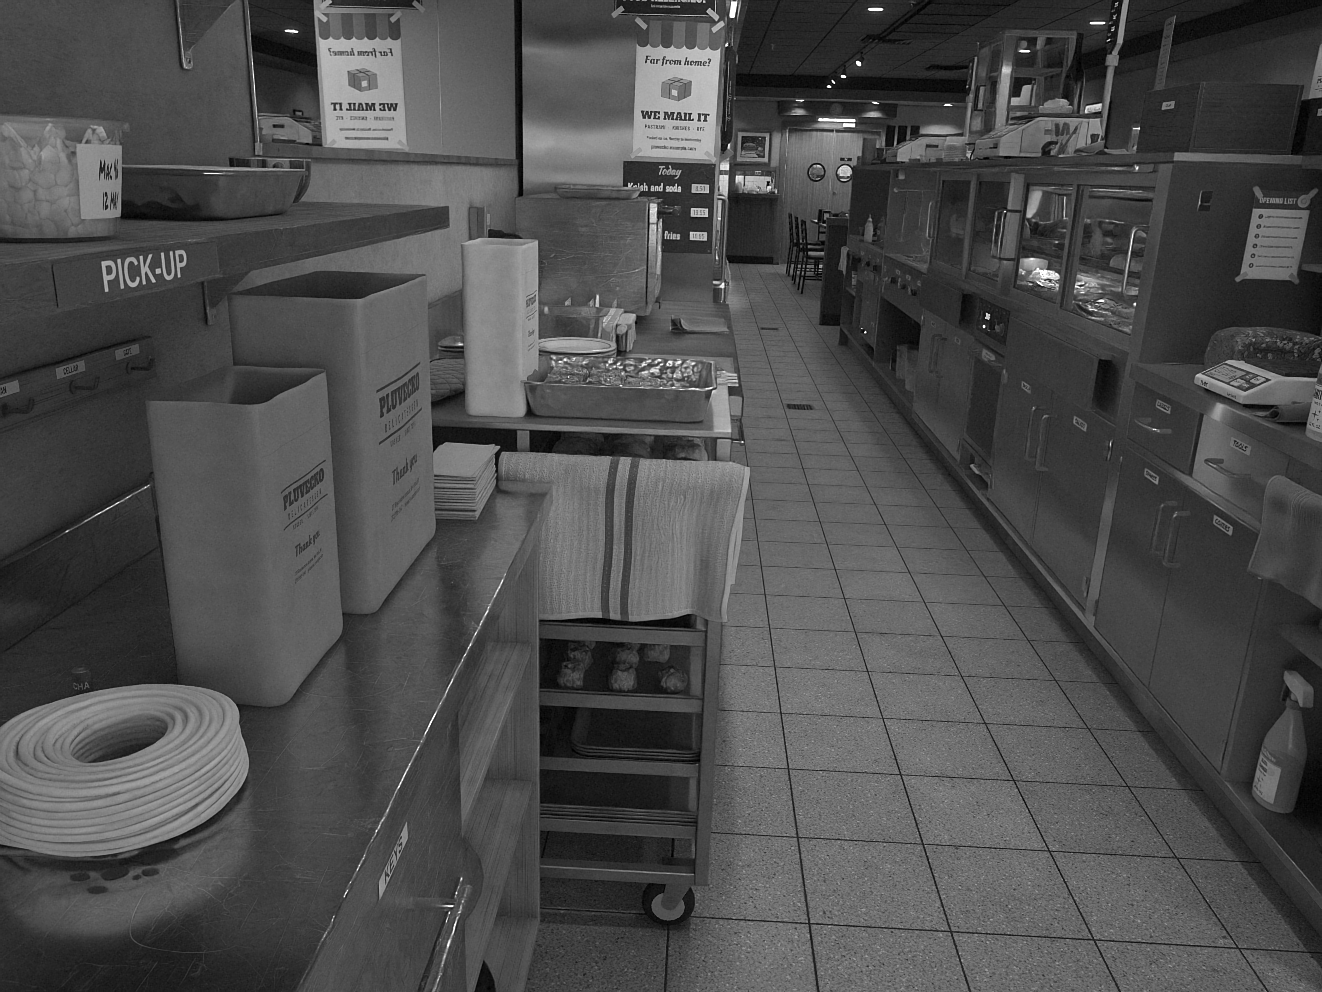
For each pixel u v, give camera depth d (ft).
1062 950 6.292
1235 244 8.626
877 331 22.406
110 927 2.099
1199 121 8.419
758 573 12.067
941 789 7.912
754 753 8.321
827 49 37.894
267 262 2.815
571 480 5.250
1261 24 24.892
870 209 27.359
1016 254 12.980
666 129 11.614
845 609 11.142
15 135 2.091
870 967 6.108
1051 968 6.145
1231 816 7.557
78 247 2.123
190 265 2.391
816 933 6.368
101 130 2.210
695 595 5.461
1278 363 7.568
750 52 39.608
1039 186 16.098
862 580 11.957
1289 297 8.732
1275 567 6.321
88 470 3.723
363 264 6.631
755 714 8.921
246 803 2.516
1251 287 8.723
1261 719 7.089
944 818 7.554
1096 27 30.498
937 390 16.455
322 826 2.438
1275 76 24.295
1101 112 13.147
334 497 3.456
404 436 3.813
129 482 3.997
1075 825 7.521
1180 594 8.005
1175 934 6.457
